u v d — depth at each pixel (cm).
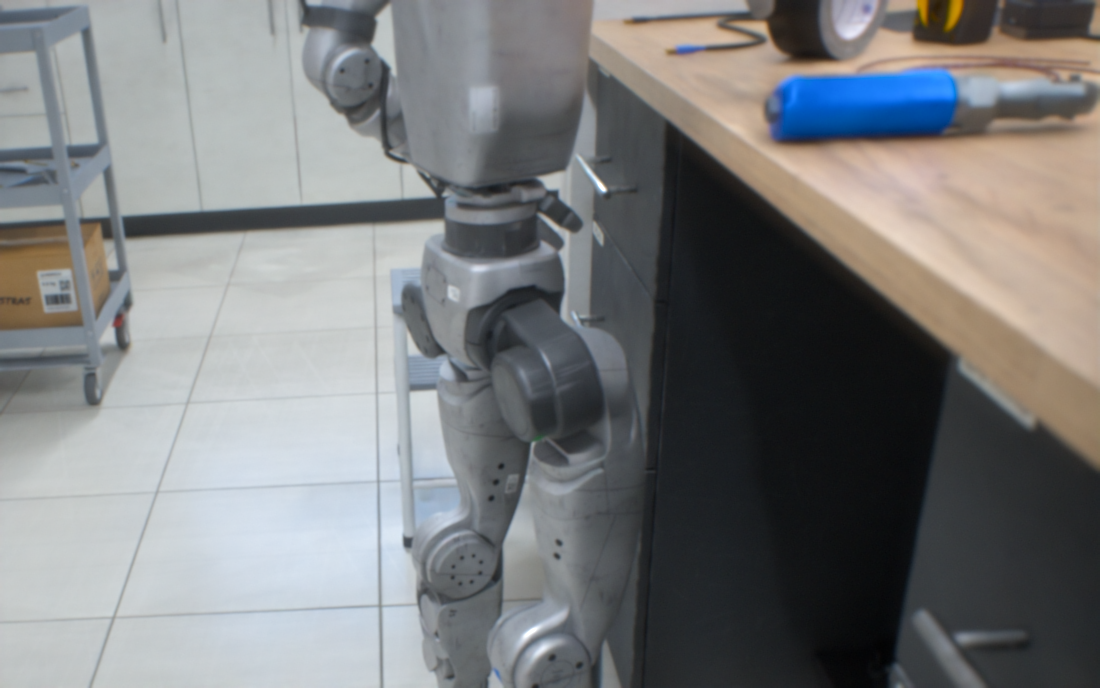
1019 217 63.5
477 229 107.6
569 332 104.5
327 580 203.6
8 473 250.5
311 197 402.9
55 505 235.7
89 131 394.1
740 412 134.9
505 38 94.1
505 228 107.2
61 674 184.1
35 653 189.7
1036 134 80.4
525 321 106.4
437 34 98.2
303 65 117.1
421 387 221.3
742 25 140.0
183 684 179.7
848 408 134.4
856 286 127.6
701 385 133.4
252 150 395.9
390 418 262.7
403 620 191.3
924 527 65.2
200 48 381.0
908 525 141.3
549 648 116.6
